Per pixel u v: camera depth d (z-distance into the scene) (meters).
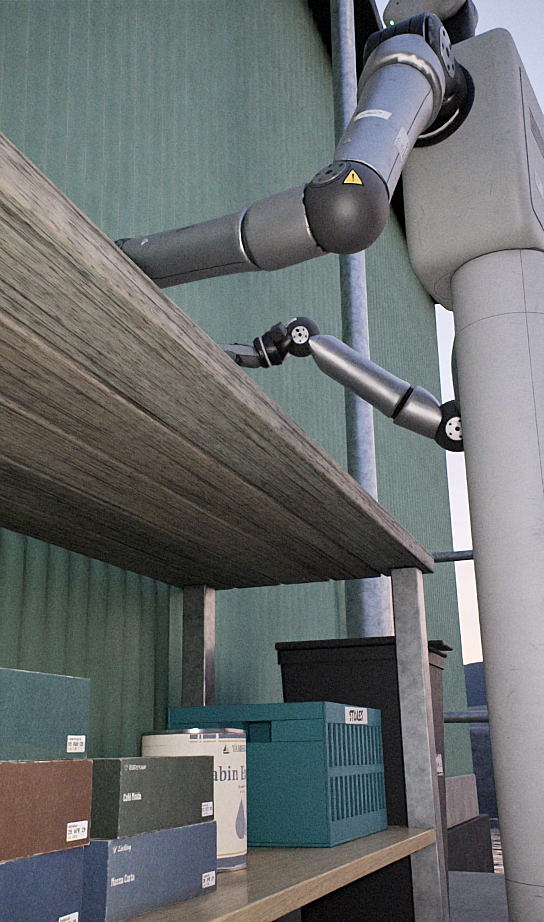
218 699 2.470
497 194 1.277
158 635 2.214
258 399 1.120
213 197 2.891
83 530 1.672
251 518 1.612
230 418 1.124
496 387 1.258
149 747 1.305
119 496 1.455
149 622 2.163
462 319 1.327
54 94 2.052
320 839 1.550
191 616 2.212
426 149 1.326
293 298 3.587
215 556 1.919
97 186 2.168
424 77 1.167
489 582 1.211
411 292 6.276
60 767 0.826
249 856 1.435
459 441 1.675
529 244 1.299
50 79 2.052
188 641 2.198
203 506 1.526
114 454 1.250
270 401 1.162
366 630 2.761
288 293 3.571
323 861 1.352
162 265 1.149
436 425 1.682
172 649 2.275
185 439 1.210
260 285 3.211
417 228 1.331
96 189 2.164
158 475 1.349
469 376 1.296
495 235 1.290
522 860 1.114
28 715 0.793
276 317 3.388
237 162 3.164
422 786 1.937
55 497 1.452
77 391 1.031
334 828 1.569
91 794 0.867
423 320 6.678
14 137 1.868
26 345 0.914
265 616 2.885
